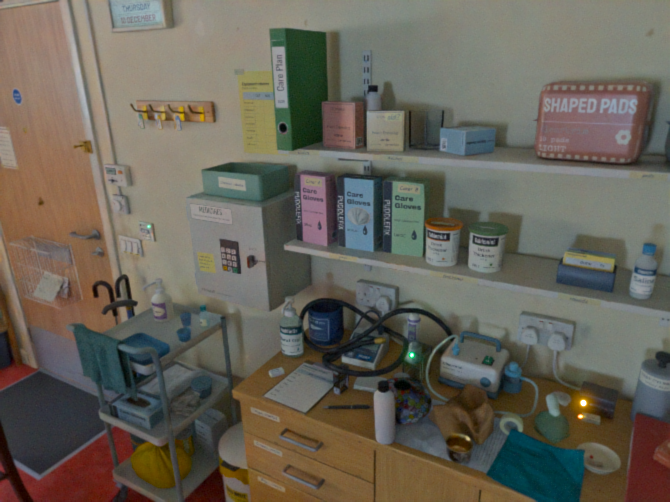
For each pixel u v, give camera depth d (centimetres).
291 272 173.0
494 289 151.5
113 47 198.2
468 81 136.3
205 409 203.6
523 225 141.2
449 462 120.1
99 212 236.7
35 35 219.2
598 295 117.1
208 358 230.8
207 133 188.2
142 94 198.5
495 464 118.4
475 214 147.1
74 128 226.1
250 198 160.5
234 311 211.9
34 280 287.3
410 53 141.6
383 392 122.0
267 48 163.9
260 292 164.3
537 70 127.3
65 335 289.7
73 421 268.8
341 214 149.3
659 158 115.5
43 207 258.9
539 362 151.7
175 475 191.7
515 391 139.7
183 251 215.9
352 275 175.8
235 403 231.4
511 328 152.7
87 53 206.6
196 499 218.5
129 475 212.7
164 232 218.1
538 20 123.7
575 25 120.2
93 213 239.2
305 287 182.8
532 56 126.8
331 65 154.7
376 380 149.7
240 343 216.5
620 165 109.2
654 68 115.3
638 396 128.8
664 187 121.7
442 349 167.2
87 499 220.0
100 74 206.3
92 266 253.8
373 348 160.2
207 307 219.8
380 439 125.8
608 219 130.0
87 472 234.8
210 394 212.2
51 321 292.6
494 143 128.3
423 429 131.1
